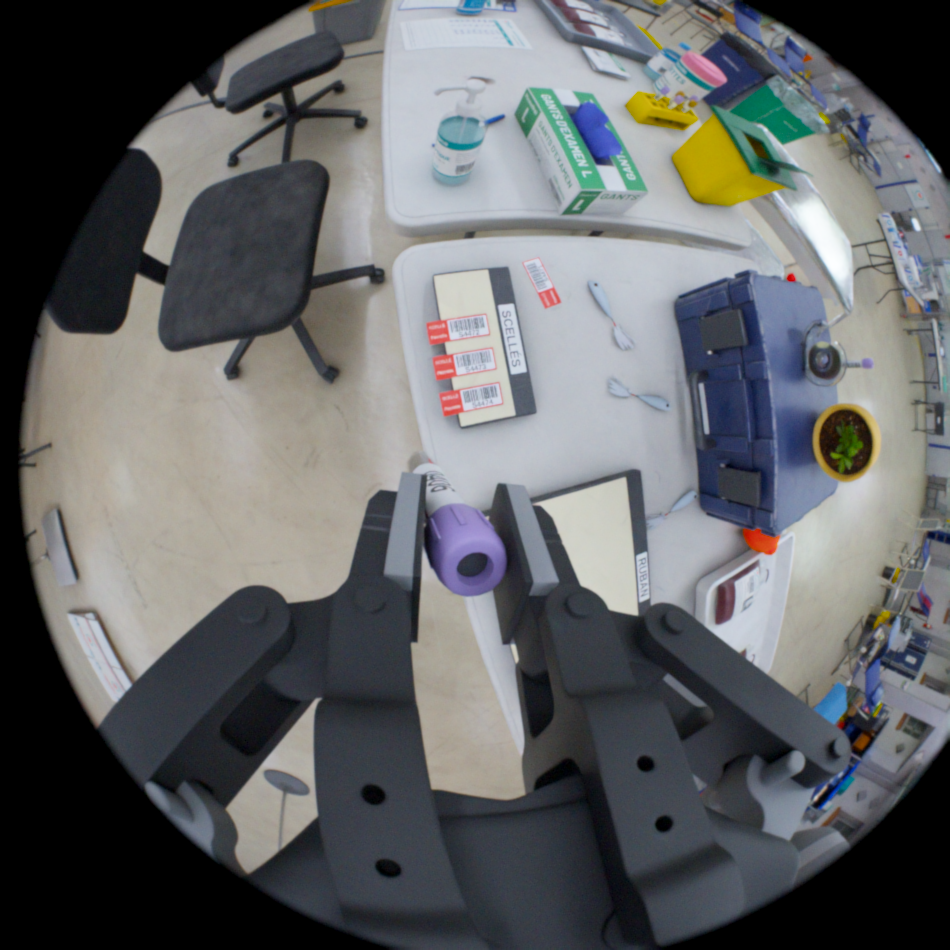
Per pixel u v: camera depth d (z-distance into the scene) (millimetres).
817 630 2400
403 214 377
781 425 396
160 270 416
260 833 922
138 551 778
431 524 76
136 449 758
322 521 1058
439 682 1252
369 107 846
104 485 680
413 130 352
